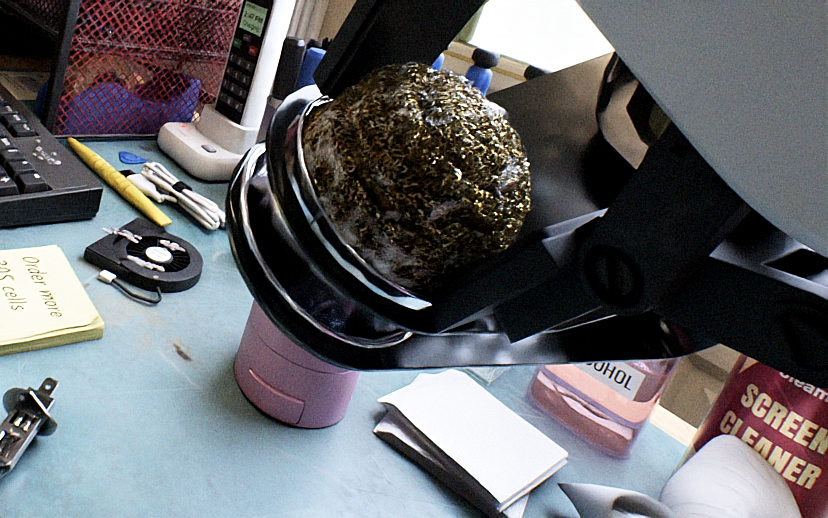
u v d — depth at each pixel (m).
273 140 0.146
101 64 0.522
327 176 0.134
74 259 0.366
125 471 0.238
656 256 0.087
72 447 0.243
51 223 0.398
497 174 0.126
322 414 0.283
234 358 0.318
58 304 0.311
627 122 0.156
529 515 0.270
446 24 0.147
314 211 0.136
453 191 0.120
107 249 0.370
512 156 0.128
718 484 0.260
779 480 0.269
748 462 0.272
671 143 0.082
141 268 0.360
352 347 0.152
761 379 0.280
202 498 0.236
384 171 0.125
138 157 0.534
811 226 0.065
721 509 0.249
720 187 0.078
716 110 0.071
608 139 0.156
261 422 0.281
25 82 0.653
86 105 0.527
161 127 0.571
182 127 0.576
